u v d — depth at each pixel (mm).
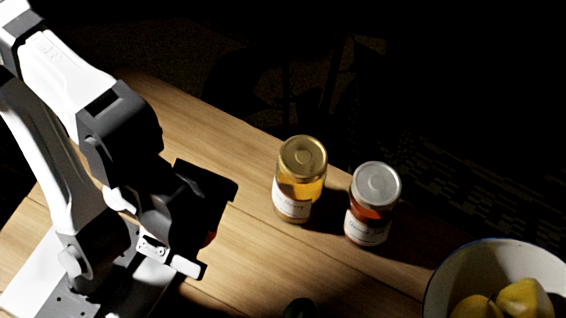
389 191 1517
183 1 2851
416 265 1584
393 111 1912
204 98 1958
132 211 1175
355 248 1589
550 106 2780
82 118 1141
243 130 1687
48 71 1180
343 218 1616
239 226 1590
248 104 2138
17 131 1334
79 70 1181
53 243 1527
